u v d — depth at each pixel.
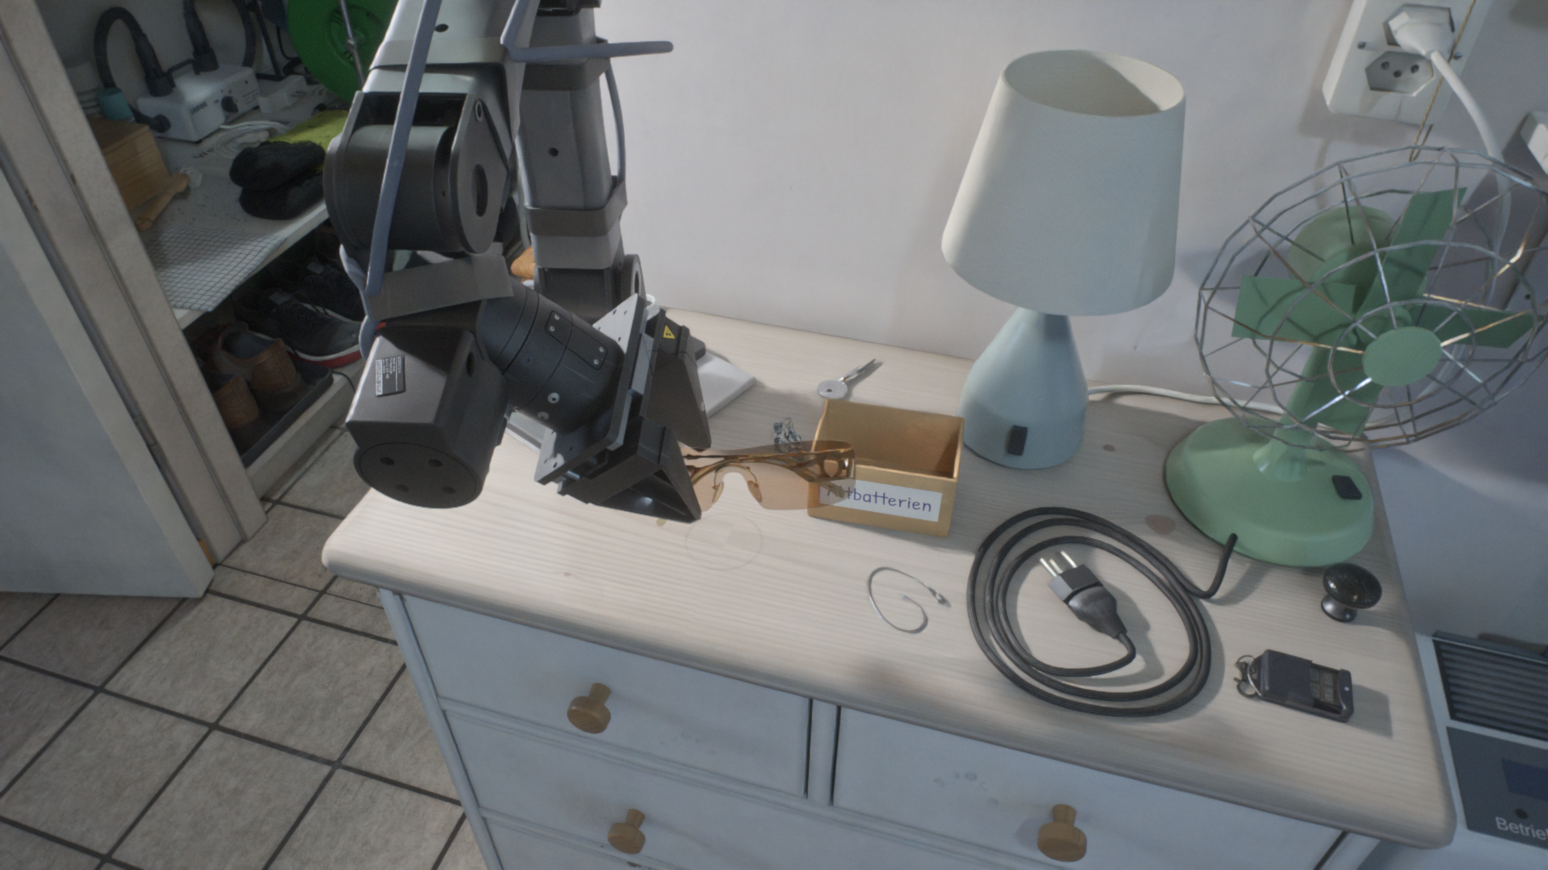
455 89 0.445
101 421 1.319
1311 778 0.603
